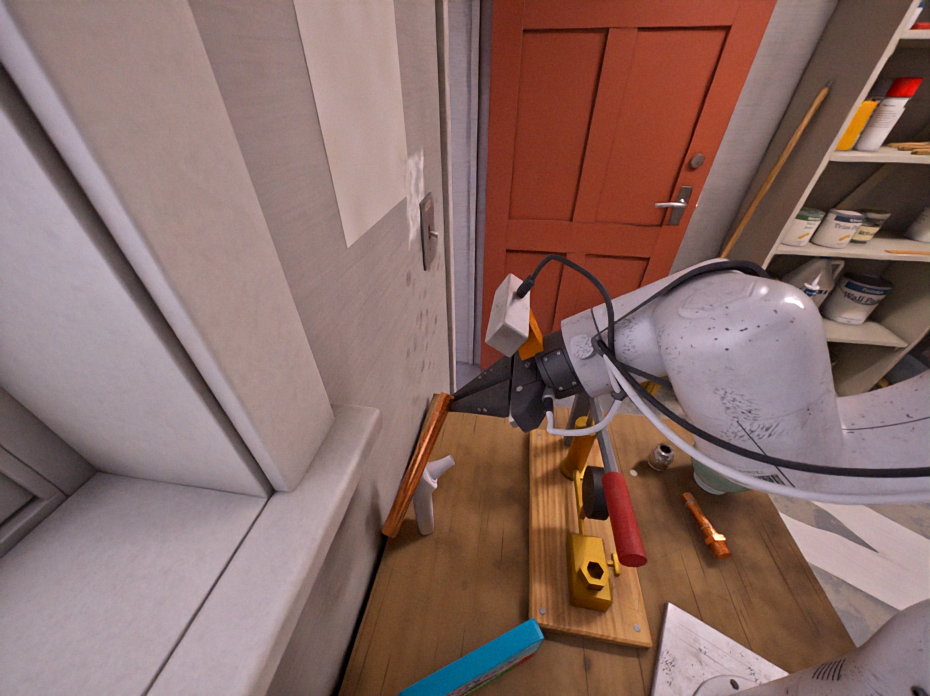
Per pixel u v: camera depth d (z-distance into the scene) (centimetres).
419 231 55.1
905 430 19.0
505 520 52.0
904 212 146.9
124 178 12.2
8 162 11.3
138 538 21.9
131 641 17.9
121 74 11.8
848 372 172.9
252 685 16.7
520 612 42.9
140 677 16.8
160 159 13.4
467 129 140.5
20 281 14.6
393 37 37.8
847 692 21.5
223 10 17.2
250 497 24.1
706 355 17.6
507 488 56.1
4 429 20.7
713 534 48.2
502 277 173.5
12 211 12.5
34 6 9.6
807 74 123.4
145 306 14.8
